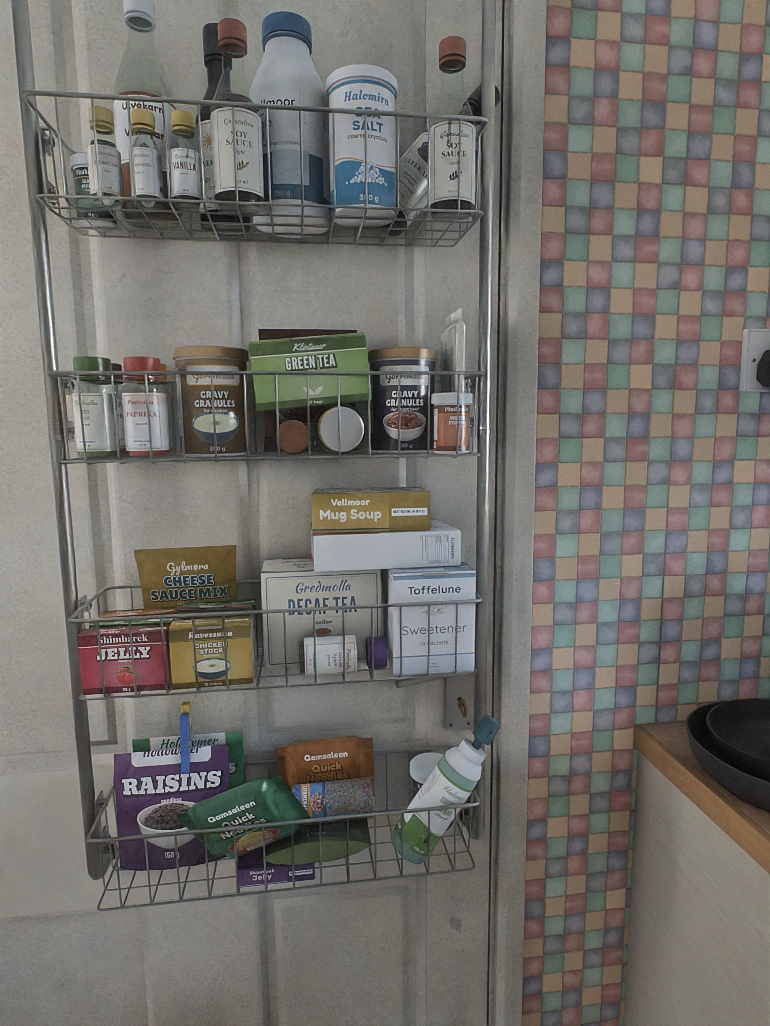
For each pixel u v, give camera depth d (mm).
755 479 872
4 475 738
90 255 723
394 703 849
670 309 819
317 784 767
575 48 756
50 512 751
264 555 798
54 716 787
